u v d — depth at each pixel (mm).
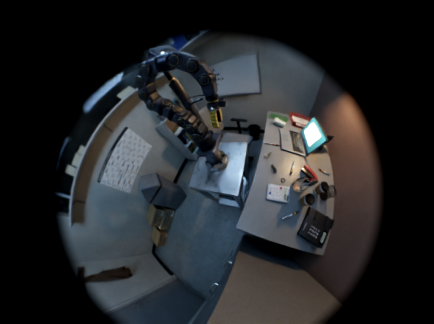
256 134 1262
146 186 855
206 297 919
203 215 1367
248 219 475
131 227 978
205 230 1292
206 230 1287
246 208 495
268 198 455
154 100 144
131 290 370
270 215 439
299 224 360
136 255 1046
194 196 1515
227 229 1195
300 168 426
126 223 883
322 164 353
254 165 1307
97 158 310
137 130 659
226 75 488
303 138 417
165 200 1223
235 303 118
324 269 159
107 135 320
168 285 922
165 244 1478
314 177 340
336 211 239
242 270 301
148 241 1356
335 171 273
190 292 984
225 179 554
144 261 1075
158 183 970
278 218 418
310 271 252
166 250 1433
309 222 316
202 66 60
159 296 600
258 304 112
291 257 569
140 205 1118
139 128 669
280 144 515
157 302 477
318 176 360
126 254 828
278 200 429
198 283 1055
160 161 1255
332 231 230
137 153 825
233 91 749
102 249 403
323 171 337
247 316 75
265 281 229
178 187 1519
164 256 1414
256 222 456
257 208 474
